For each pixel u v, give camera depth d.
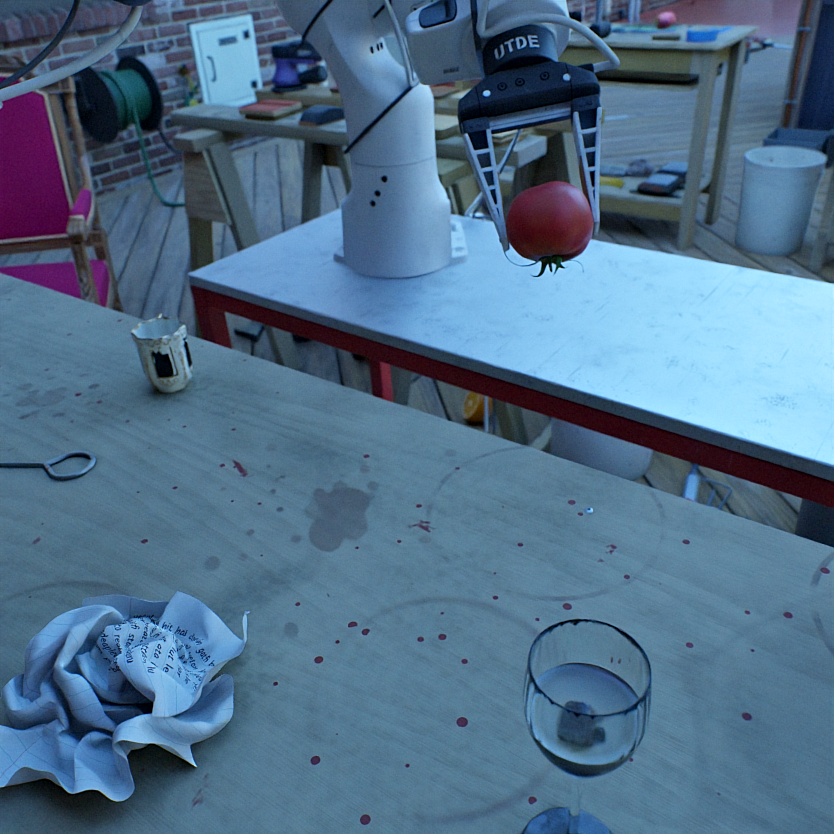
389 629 0.479
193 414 0.704
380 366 1.449
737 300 0.903
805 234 3.364
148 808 0.389
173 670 0.419
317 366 2.603
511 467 0.611
